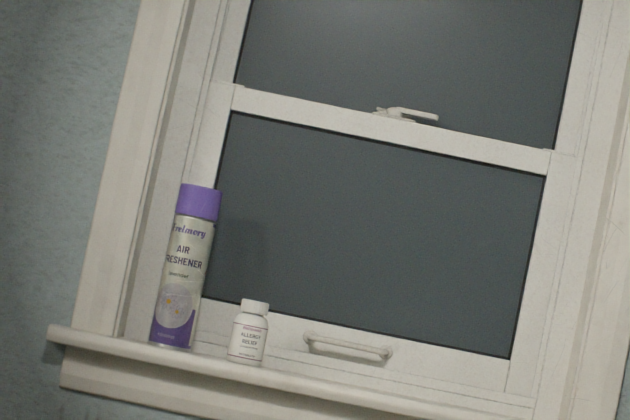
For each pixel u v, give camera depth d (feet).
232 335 6.949
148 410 6.956
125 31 7.069
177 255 6.931
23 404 6.913
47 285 6.960
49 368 6.934
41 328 6.944
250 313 6.954
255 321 6.930
